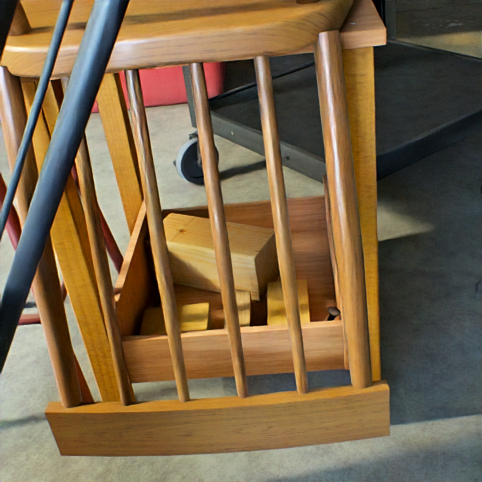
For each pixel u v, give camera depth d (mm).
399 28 2752
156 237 771
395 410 1072
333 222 765
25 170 752
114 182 1863
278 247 772
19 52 692
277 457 1020
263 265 1113
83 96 440
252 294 1122
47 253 790
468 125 1491
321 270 1180
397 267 1389
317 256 1217
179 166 1741
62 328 828
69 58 684
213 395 1143
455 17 2794
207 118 723
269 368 991
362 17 762
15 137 739
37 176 765
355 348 819
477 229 1473
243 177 1802
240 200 1699
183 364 839
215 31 668
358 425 864
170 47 676
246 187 1753
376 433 874
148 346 974
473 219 1508
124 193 1227
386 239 1479
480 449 992
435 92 1628
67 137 458
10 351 1301
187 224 1186
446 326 1223
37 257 526
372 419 860
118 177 1210
